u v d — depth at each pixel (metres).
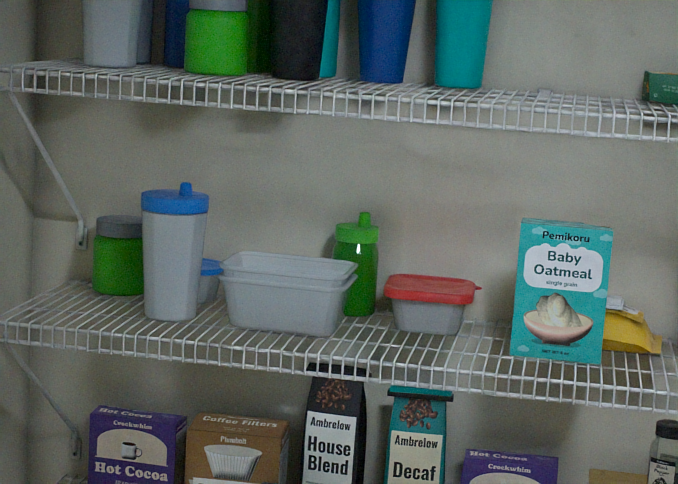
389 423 2.125
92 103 2.123
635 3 1.960
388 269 2.086
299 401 2.145
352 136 2.062
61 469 2.234
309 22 1.866
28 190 2.141
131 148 2.124
